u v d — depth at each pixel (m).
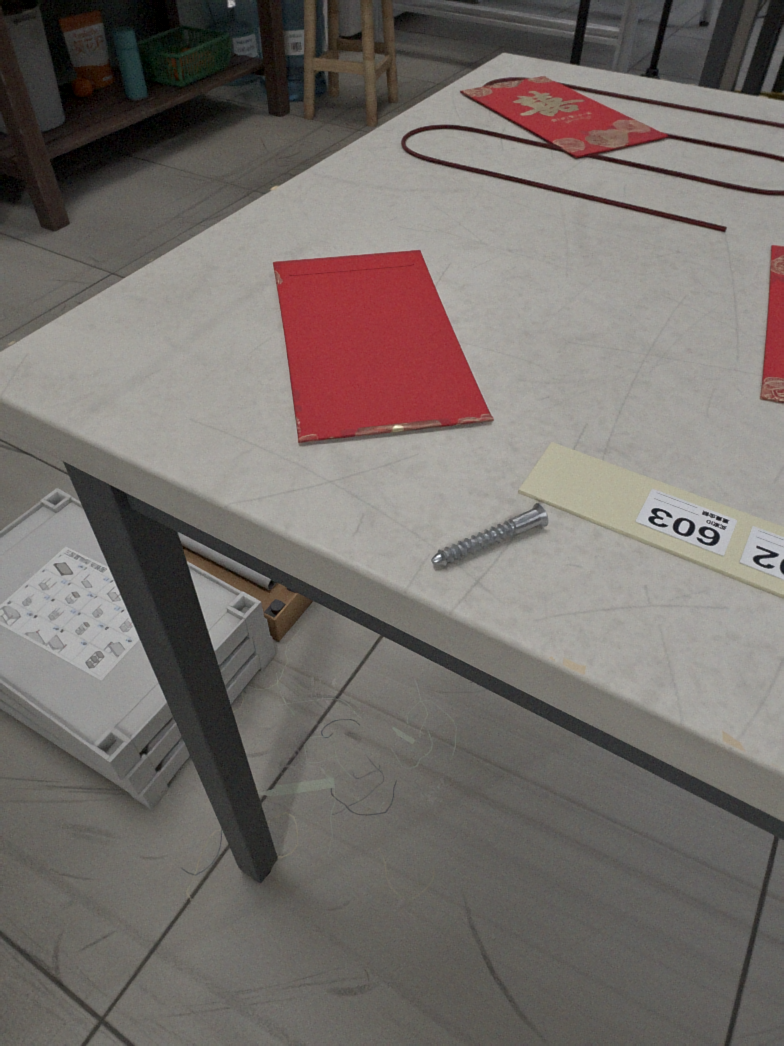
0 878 0.921
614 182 0.524
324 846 0.949
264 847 0.864
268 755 1.033
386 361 0.369
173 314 0.403
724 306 0.411
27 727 1.060
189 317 0.401
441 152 0.560
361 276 0.426
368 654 1.148
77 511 1.158
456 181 0.524
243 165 2.431
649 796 0.996
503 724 1.067
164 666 0.555
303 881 0.920
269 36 2.548
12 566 1.081
